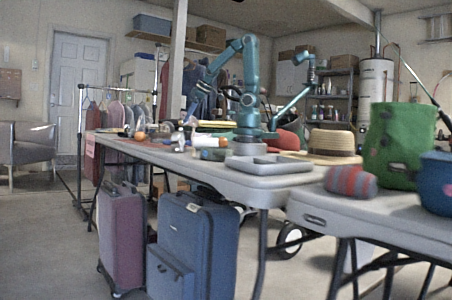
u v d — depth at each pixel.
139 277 1.337
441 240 0.357
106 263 1.374
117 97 4.594
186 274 1.006
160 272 1.092
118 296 1.298
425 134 0.580
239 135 1.127
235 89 1.761
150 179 2.825
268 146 1.314
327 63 5.099
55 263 1.549
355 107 4.563
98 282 1.420
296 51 5.632
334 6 3.805
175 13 2.467
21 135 3.304
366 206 0.473
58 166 4.232
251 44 1.097
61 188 3.165
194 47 5.209
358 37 4.910
